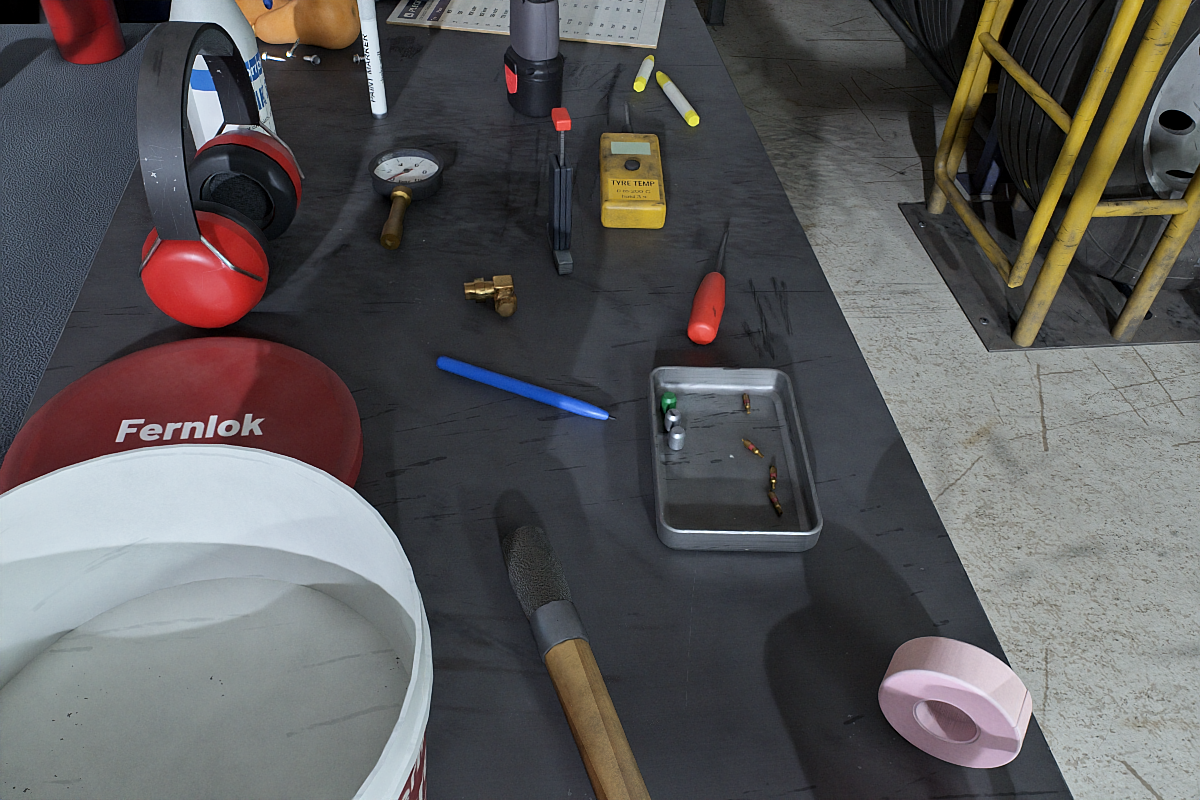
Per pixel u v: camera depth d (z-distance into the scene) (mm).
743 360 723
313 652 448
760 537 579
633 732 505
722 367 683
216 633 454
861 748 503
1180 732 1502
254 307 746
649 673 530
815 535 581
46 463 605
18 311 850
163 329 724
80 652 442
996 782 493
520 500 616
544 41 926
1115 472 1900
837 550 597
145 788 406
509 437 656
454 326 739
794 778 490
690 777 489
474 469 634
